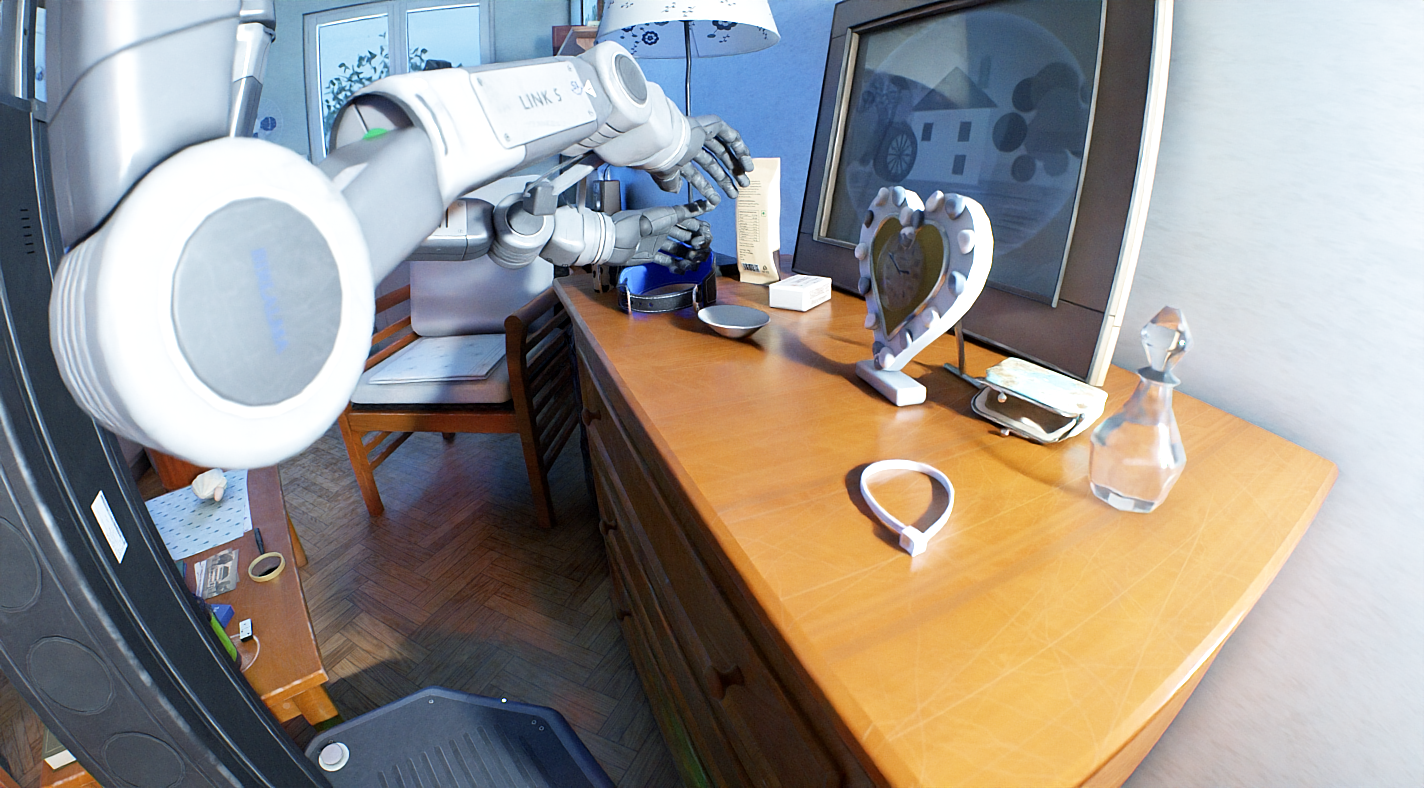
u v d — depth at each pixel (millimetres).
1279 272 310
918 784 142
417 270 1592
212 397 101
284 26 2205
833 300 694
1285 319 312
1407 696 197
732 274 851
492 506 1557
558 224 554
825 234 783
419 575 1256
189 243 90
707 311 589
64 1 53
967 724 159
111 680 183
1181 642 174
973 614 207
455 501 1575
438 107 185
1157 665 166
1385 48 173
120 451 268
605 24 665
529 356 1485
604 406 722
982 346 523
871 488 299
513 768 579
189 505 927
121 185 76
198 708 251
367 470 1442
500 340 1543
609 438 732
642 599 749
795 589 229
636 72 346
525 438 1354
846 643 199
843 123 729
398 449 1878
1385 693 218
